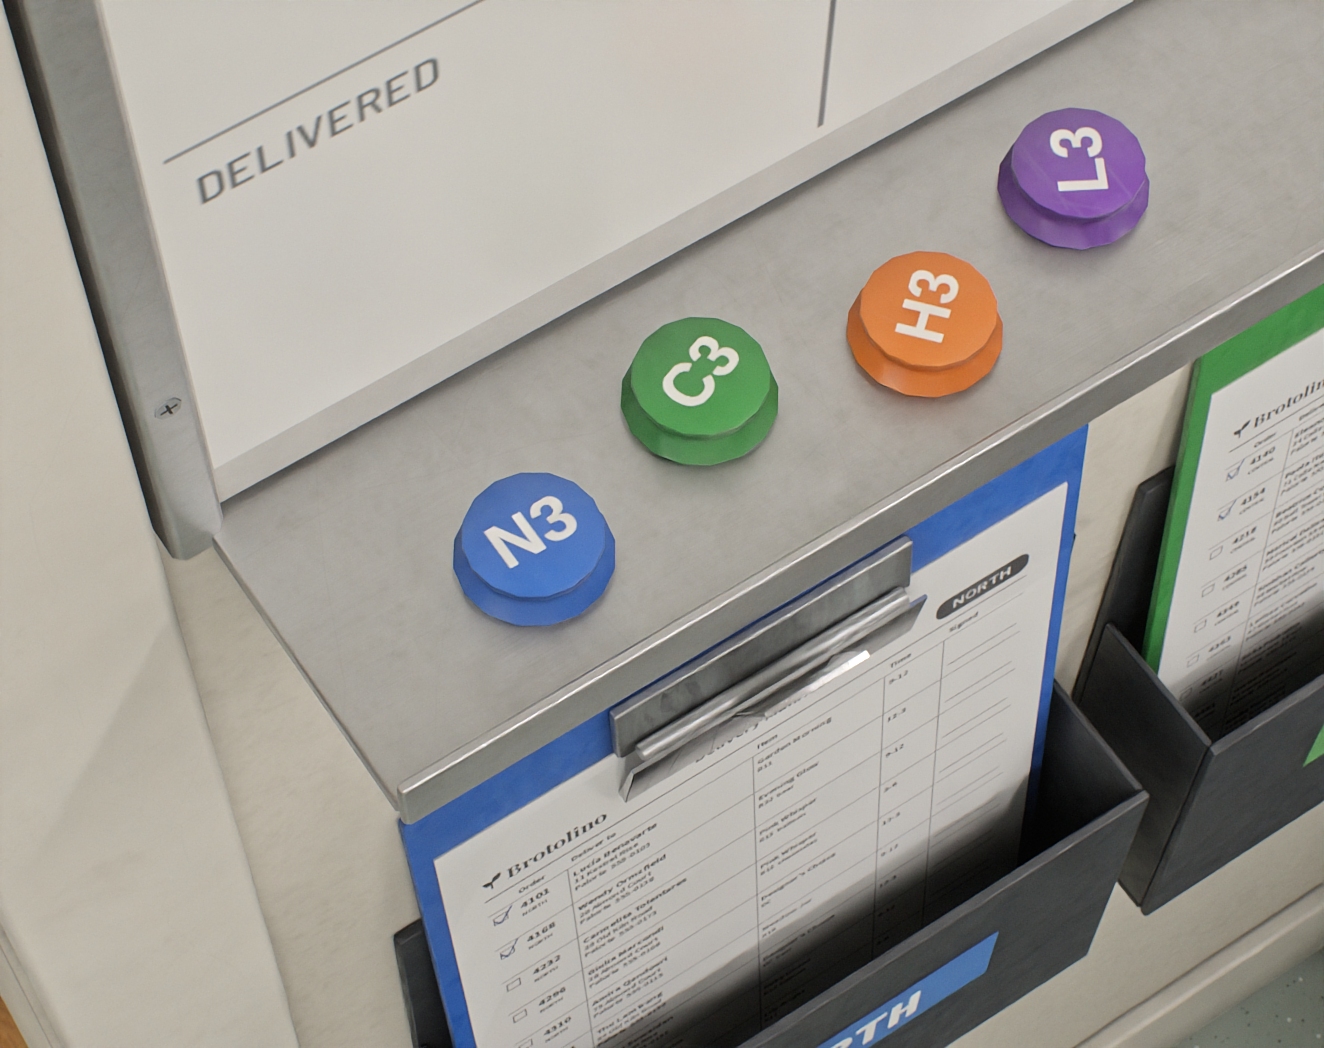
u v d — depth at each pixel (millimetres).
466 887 859
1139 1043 1633
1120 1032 1601
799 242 635
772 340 624
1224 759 1019
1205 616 1034
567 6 535
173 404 554
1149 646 1027
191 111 495
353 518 604
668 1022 1022
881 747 957
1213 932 1578
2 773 628
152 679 634
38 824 656
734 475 609
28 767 633
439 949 880
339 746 757
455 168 555
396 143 537
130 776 664
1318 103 653
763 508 606
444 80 531
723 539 603
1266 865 1523
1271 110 652
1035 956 1084
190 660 674
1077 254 635
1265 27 662
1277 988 1719
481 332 609
